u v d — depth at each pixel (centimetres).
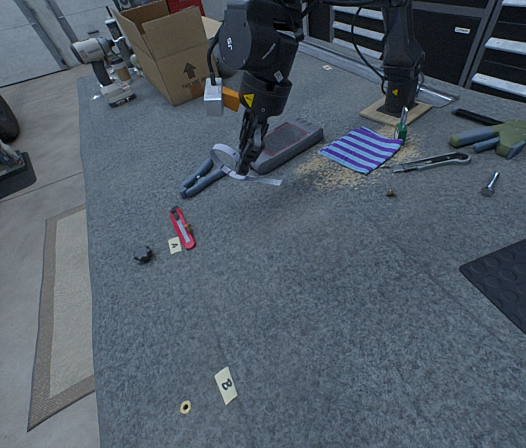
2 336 149.7
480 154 67.6
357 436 36.4
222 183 75.9
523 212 55.1
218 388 43.1
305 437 37.1
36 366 135.1
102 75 115.9
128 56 149.5
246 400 40.9
